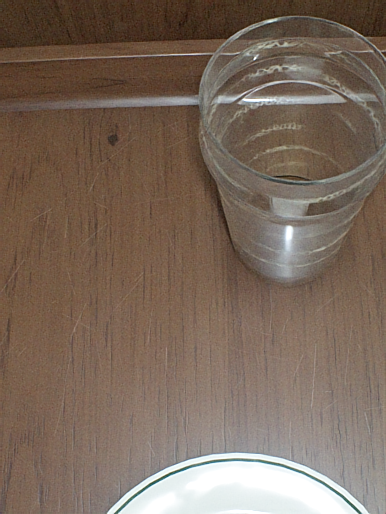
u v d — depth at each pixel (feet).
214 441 1.501
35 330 1.599
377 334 1.558
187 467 1.447
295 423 1.505
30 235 1.674
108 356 1.572
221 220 1.663
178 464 1.448
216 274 1.621
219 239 1.648
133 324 1.593
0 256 1.661
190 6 1.972
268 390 1.531
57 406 1.541
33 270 1.646
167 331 1.584
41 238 1.670
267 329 1.575
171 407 1.529
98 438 1.515
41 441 1.518
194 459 1.450
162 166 1.715
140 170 1.715
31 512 1.470
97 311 1.607
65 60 1.696
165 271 1.629
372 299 1.585
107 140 1.746
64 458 1.504
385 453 1.475
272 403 1.522
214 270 1.625
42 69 1.717
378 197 1.663
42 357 1.578
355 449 1.481
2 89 1.764
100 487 1.481
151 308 1.603
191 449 1.498
